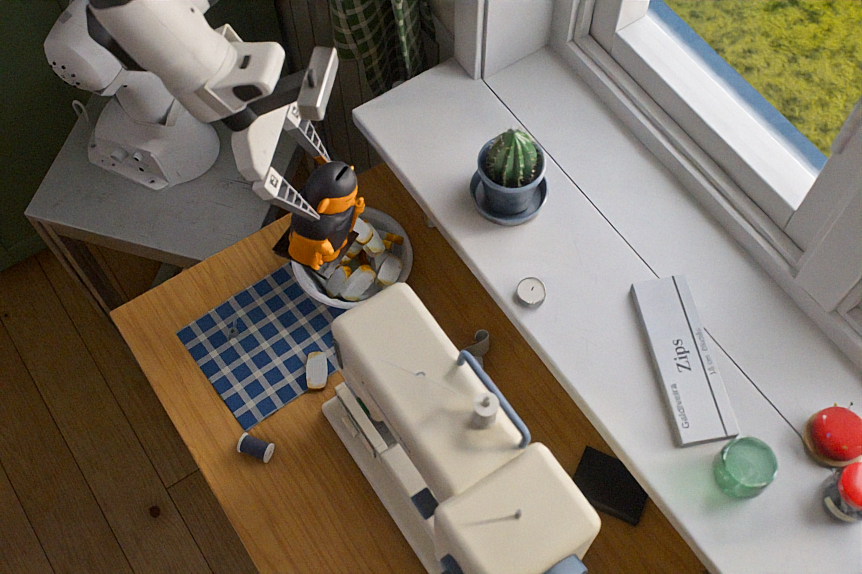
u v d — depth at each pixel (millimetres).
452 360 1124
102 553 2062
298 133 1235
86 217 1636
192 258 1600
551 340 1244
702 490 1154
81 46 1321
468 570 1028
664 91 1329
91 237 1651
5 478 2137
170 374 1441
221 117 1102
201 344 1462
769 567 1113
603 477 1354
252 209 1642
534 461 1068
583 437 1392
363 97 1997
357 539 1328
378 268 1432
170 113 1526
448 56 1505
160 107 1514
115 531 2083
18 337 2292
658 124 1347
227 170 1678
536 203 1333
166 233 1621
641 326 1252
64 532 2083
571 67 1446
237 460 1380
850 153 1083
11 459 2157
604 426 1192
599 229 1319
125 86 1423
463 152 1378
